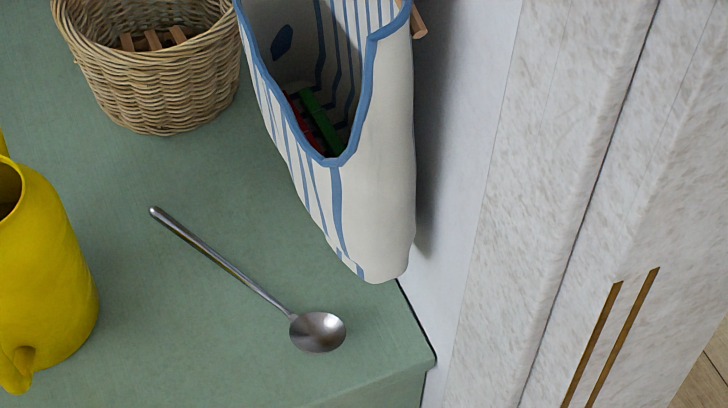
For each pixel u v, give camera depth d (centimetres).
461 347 68.4
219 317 81.1
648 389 62.6
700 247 47.9
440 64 59.3
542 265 51.0
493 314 60.2
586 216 47.6
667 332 55.6
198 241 84.4
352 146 56.8
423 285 77.1
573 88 42.1
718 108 37.9
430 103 63.0
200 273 83.5
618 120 42.0
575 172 44.4
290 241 85.5
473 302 63.1
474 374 67.6
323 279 83.3
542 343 57.8
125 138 92.0
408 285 81.2
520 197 50.9
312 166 62.1
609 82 39.4
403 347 79.7
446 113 60.9
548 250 49.7
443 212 67.2
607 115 41.1
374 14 62.2
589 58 40.1
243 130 92.7
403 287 82.9
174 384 77.5
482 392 67.1
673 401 164.1
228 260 84.3
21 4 102.2
